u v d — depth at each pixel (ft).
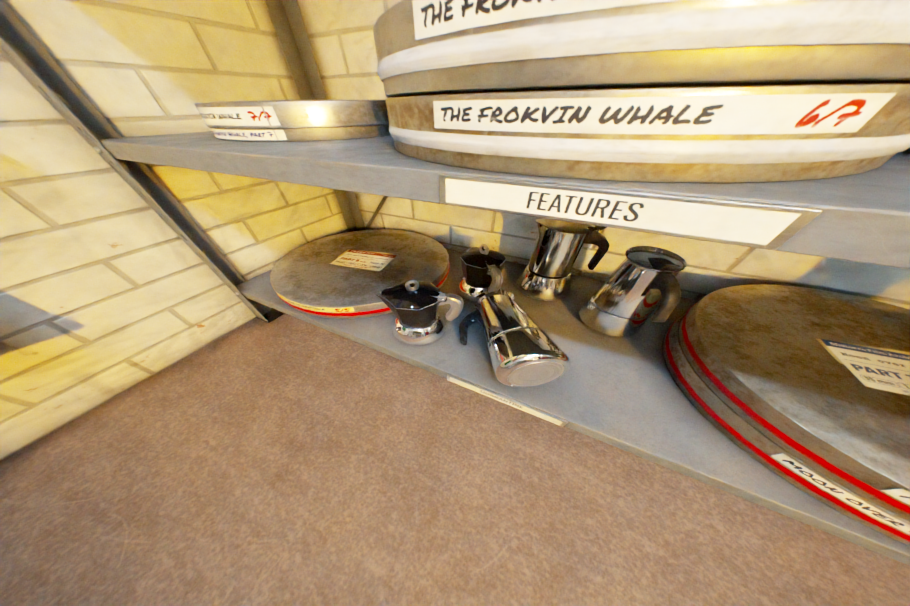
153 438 1.450
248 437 1.449
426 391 1.667
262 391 1.681
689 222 0.417
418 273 1.853
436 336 1.466
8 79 1.018
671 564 1.033
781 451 0.900
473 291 1.738
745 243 0.406
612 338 1.498
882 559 1.037
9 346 1.255
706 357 1.099
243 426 1.499
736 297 1.361
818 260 1.395
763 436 0.932
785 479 0.930
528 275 1.767
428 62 0.472
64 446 1.422
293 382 1.733
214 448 1.404
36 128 1.104
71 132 1.177
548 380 1.179
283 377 1.766
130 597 0.980
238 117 0.976
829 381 0.955
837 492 0.823
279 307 1.784
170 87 1.371
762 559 1.041
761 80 0.342
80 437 1.459
